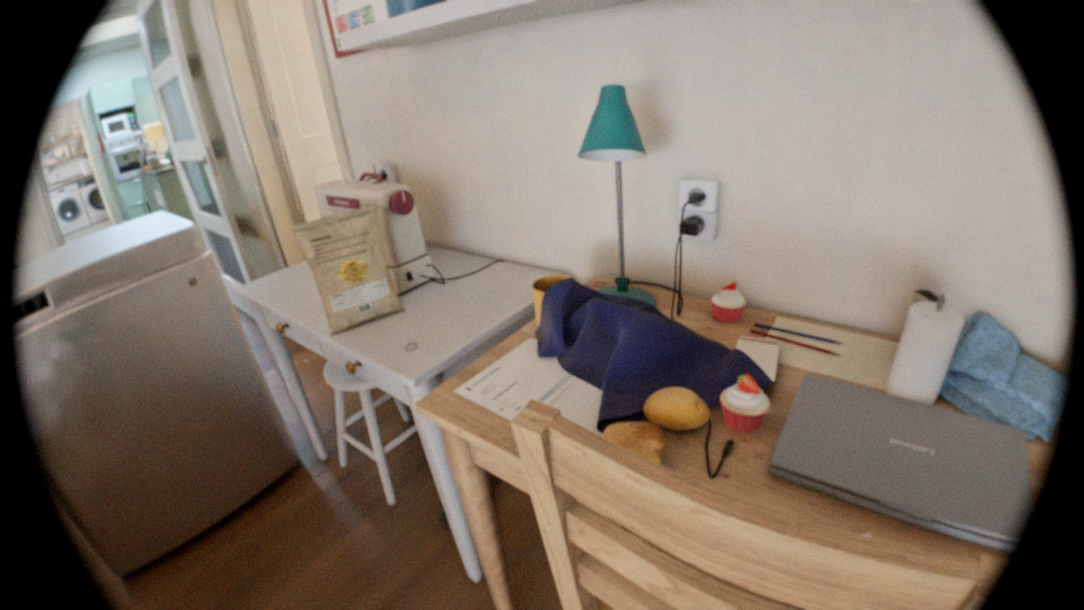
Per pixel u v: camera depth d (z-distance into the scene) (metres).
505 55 1.103
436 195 1.482
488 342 1.079
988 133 0.612
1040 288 0.637
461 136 1.306
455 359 0.946
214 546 1.378
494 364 0.867
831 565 0.285
